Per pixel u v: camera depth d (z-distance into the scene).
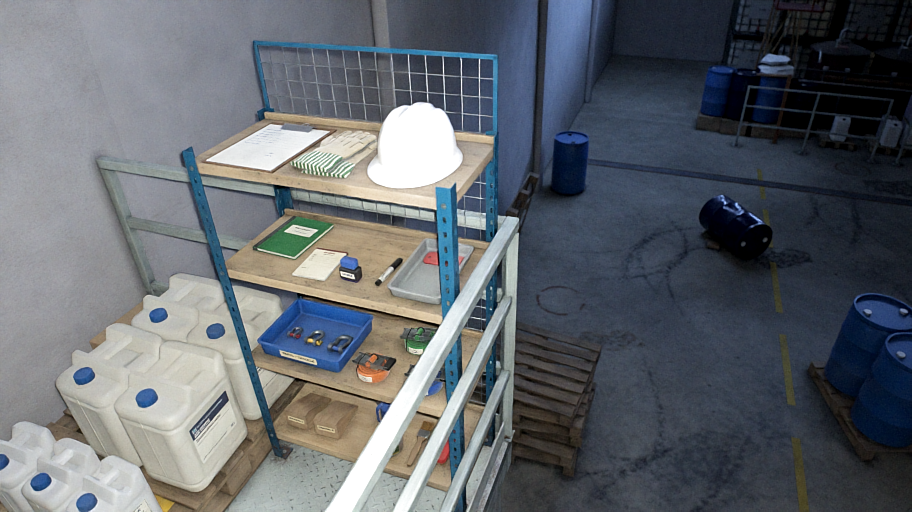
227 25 2.770
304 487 2.072
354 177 1.422
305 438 2.083
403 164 1.385
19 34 1.880
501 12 6.740
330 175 1.430
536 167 9.741
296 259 1.749
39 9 1.926
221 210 2.959
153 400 1.738
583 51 12.622
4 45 1.842
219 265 1.713
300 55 3.349
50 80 2.010
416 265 1.696
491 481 2.076
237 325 1.837
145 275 2.512
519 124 8.416
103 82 2.209
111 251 2.378
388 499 2.024
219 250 1.676
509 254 1.772
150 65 2.399
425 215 1.809
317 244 1.818
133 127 2.376
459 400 1.493
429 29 4.955
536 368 5.642
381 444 1.055
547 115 10.160
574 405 5.067
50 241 2.117
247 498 2.037
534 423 5.251
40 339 2.141
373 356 1.823
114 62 2.238
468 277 1.647
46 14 1.952
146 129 2.439
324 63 3.590
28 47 1.916
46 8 1.948
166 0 2.413
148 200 2.514
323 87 3.626
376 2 3.953
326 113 3.709
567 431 5.163
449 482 1.916
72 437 2.101
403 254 1.756
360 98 4.075
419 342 1.910
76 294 2.256
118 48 2.243
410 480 1.295
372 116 4.283
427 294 1.526
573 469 5.200
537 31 8.492
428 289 1.597
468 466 1.705
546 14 8.403
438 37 5.163
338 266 1.711
